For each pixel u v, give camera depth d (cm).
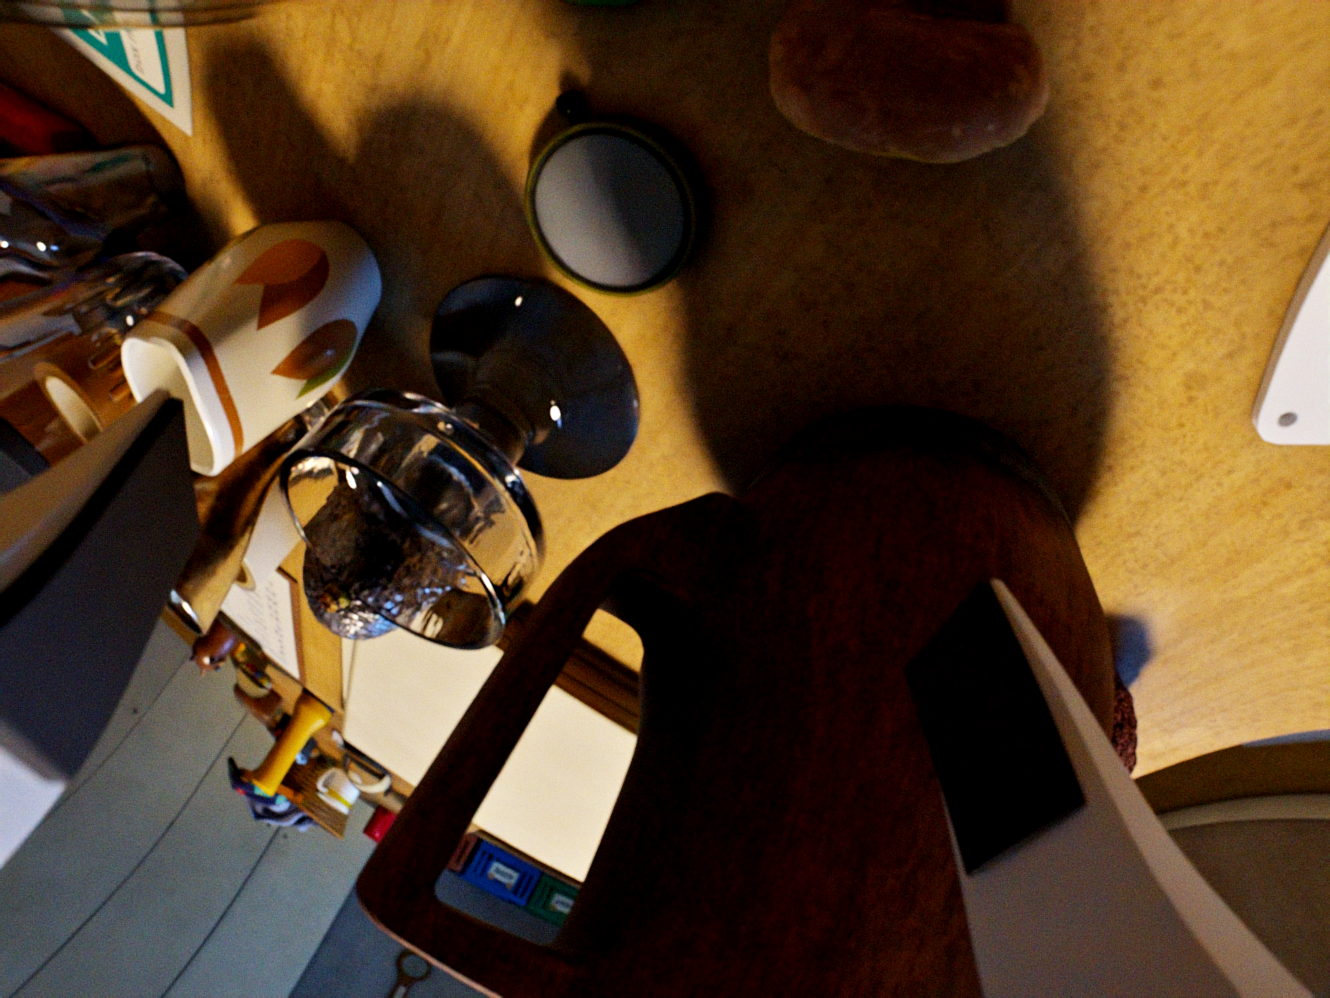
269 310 16.5
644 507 24.8
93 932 171.7
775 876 9.1
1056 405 15.9
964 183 13.3
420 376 24.6
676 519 14.4
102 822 187.3
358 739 63.8
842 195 14.7
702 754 11.7
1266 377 12.2
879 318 16.5
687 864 9.9
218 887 194.3
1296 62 8.9
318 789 130.7
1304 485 13.6
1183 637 18.8
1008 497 13.9
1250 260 11.0
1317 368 11.3
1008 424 16.9
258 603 54.1
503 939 8.5
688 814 10.7
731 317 18.2
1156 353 13.6
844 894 8.6
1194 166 10.4
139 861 186.6
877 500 13.6
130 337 14.5
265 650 66.2
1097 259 12.9
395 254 20.9
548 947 9.4
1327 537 14.2
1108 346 14.2
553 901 283.2
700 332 18.9
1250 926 119.9
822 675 11.5
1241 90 9.4
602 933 9.7
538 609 12.7
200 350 14.5
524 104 15.7
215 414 15.6
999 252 14.0
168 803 202.9
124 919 176.1
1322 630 16.1
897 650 11.2
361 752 99.4
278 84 17.3
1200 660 19.1
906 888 8.5
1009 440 16.9
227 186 21.3
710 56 13.4
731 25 12.7
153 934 176.9
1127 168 11.1
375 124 17.5
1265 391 12.3
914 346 16.6
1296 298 10.9
